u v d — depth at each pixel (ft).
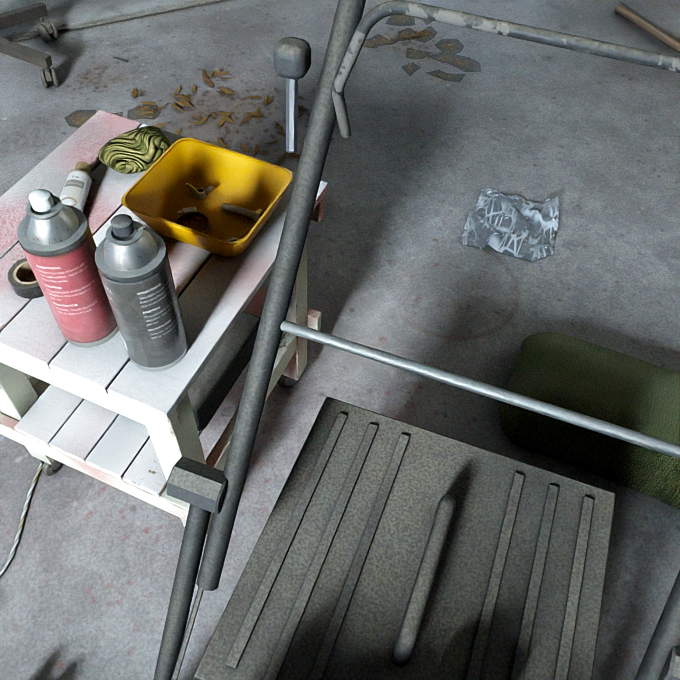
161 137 3.056
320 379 4.269
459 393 4.230
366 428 2.717
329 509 2.491
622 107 6.148
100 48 6.536
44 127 5.764
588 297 4.741
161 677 2.201
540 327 4.567
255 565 2.350
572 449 3.859
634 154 5.734
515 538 2.447
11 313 2.551
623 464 3.785
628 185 5.486
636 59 1.354
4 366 3.031
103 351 2.461
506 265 4.910
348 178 5.455
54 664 3.238
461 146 5.743
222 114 5.917
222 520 2.030
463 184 5.444
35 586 3.456
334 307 4.630
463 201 5.320
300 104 6.055
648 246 5.064
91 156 3.117
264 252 2.786
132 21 6.856
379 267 4.867
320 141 1.795
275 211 2.936
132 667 3.239
